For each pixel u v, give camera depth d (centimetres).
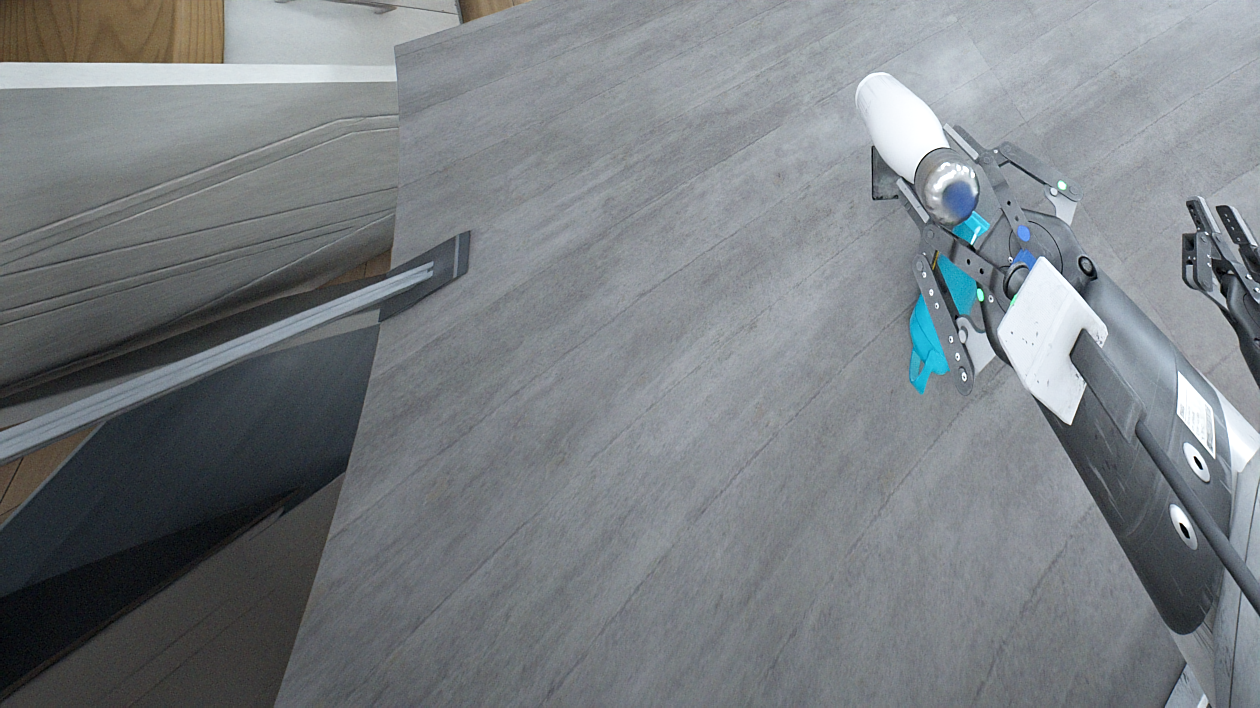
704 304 52.6
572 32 68.0
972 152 25.1
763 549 46.0
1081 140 59.3
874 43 66.2
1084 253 20.3
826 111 61.7
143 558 83.9
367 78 70.2
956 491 46.7
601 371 51.1
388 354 53.5
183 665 82.5
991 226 22.2
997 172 23.7
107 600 79.2
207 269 94.8
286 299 115.3
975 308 51.6
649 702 44.4
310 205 92.0
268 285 111.9
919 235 54.6
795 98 62.6
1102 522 46.3
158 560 82.5
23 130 58.7
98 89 57.3
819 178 57.7
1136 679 44.1
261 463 105.7
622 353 51.5
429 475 49.8
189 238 84.5
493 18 69.3
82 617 78.2
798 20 68.2
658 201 57.3
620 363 51.2
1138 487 15.1
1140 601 45.1
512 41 67.6
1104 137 59.5
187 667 82.8
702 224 55.9
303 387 109.2
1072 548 45.8
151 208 75.7
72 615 79.1
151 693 81.1
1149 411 15.6
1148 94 62.0
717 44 66.6
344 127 76.8
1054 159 58.3
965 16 67.9
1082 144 59.1
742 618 45.1
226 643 85.1
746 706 43.9
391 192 100.7
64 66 56.8
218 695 86.2
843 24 67.7
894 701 43.6
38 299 83.0
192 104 62.7
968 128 60.2
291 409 108.1
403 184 60.0
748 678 44.2
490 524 48.3
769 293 52.6
